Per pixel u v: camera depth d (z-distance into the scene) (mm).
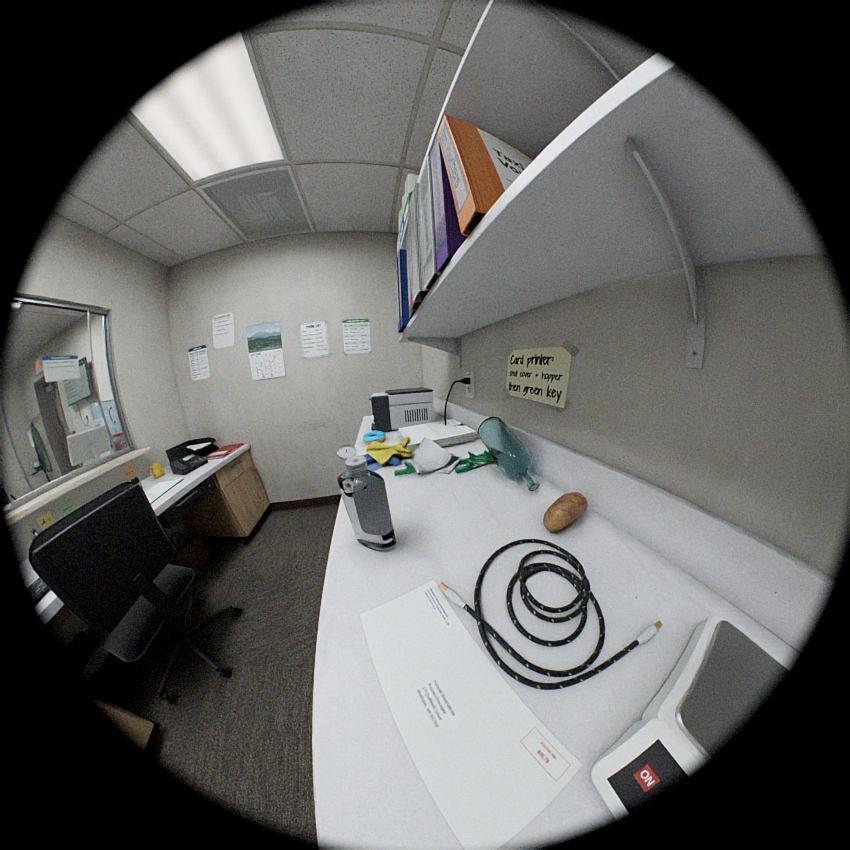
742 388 71
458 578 206
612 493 248
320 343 1229
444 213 200
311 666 415
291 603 685
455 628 145
